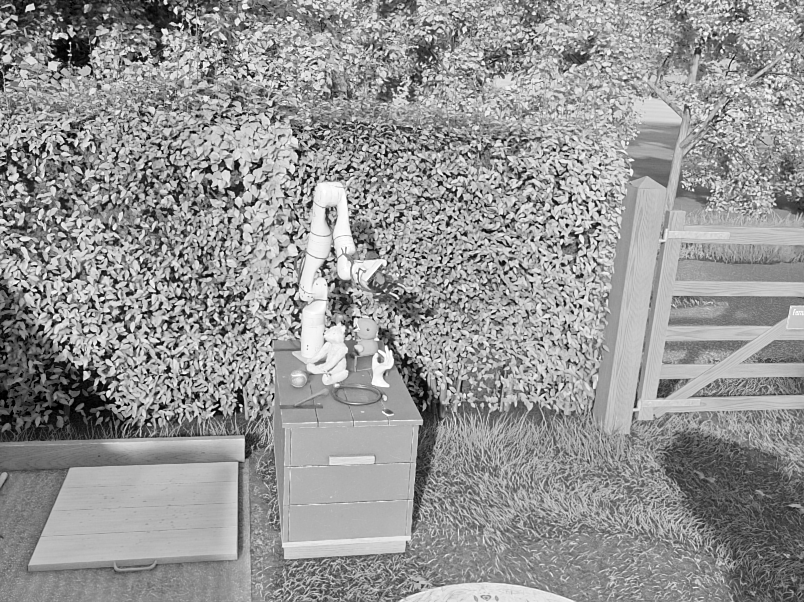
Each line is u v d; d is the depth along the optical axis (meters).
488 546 3.036
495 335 3.863
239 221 3.542
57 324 3.467
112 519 3.001
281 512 2.901
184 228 3.492
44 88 4.720
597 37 10.080
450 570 2.873
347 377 3.118
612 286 3.983
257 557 2.878
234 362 3.809
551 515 3.255
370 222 3.771
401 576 2.821
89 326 3.486
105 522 2.979
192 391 3.769
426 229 3.776
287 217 3.588
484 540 3.055
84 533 2.902
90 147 3.504
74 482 3.244
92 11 5.943
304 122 3.631
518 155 3.738
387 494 2.847
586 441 3.992
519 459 3.756
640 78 10.424
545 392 4.428
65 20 6.385
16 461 3.351
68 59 6.523
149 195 3.539
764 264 8.558
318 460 2.757
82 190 3.605
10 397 3.783
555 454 3.830
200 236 3.527
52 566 2.722
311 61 6.069
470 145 3.722
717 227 3.901
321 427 2.724
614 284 3.962
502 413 4.269
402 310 4.019
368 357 3.212
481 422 4.140
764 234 3.962
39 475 3.336
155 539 2.892
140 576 2.724
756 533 3.245
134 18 6.013
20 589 2.620
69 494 3.153
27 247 3.486
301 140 3.682
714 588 2.865
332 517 2.830
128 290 3.539
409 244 3.799
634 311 3.908
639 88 12.228
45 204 3.540
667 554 3.058
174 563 2.807
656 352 4.035
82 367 3.677
